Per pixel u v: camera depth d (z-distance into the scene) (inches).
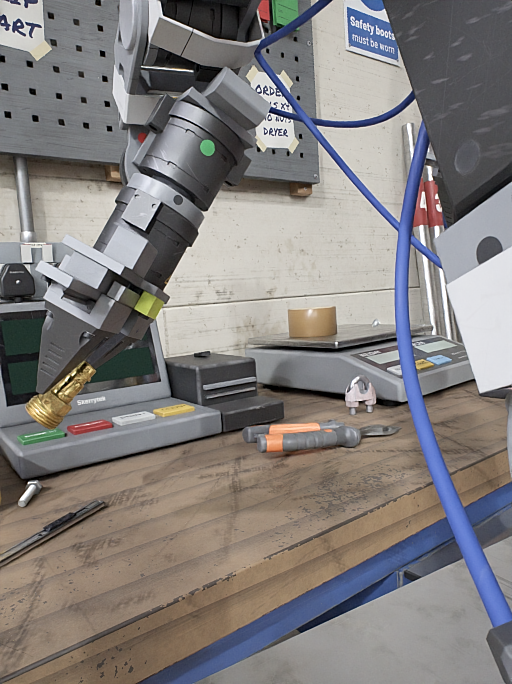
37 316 27.56
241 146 14.79
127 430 23.73
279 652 10.59
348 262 50.08
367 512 16.74
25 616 12.30
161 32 12.85
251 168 40.39
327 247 48.30
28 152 30.63
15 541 16.25
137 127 16.12
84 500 19.23
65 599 12.89
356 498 17.82
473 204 4.58
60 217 33.70
